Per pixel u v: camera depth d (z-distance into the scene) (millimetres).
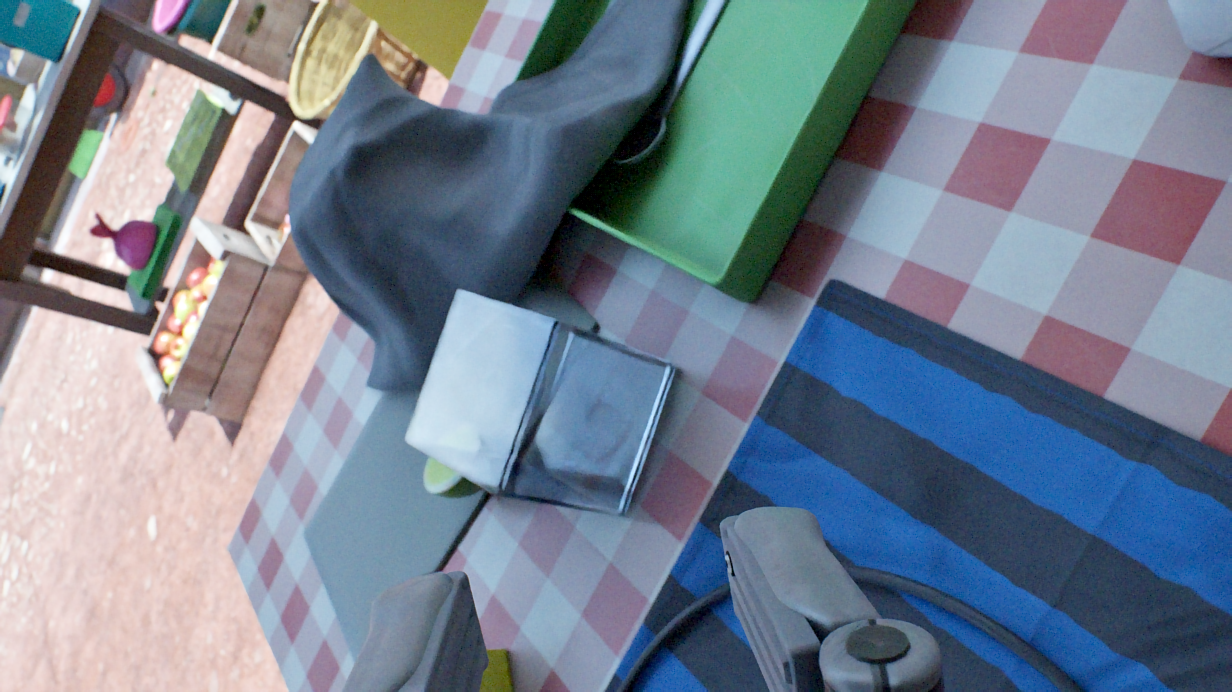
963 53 342
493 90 590
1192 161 272
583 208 477
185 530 2625
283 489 642
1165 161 278
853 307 344
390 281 492
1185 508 247
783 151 388
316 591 570
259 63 2511
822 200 371
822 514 329
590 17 525
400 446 540
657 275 429
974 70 337
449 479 444
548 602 418
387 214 474
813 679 89
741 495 357
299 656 562
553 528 430
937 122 342
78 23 2268
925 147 342
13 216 2381
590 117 435
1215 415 249
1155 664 242
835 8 390
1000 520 282
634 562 388
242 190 3118
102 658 2821
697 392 390
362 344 619
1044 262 297
